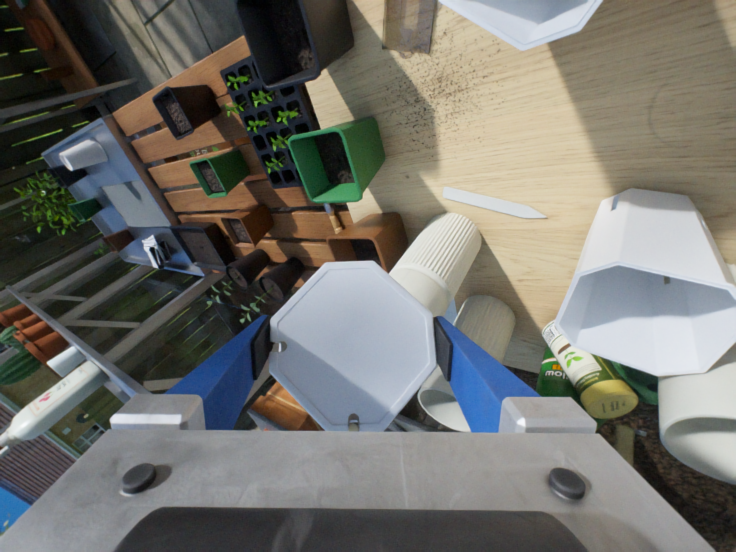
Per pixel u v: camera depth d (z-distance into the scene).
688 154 0.292
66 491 0.065
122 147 1.051
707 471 0.261
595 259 0.262
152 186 1.127
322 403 0.163
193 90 0.681
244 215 0.794
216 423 0.112
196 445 0.077
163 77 2.040
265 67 0.379
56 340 1.014
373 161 0.427
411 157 0.439
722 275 0.221
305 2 0.310
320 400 0.164
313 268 0.922
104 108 2.534
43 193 2.001
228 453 0.075
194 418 0.094
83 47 2.328
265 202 0.847
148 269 1.731
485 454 0.074
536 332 0.494
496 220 0.425
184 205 1.105
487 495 0.064
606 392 0.351
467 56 0.339
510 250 0.439
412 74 0.378
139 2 1.786
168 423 0.089
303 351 0.169
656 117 0.289
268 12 0.368
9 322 1.309
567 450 0.075
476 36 0.325
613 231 0.280
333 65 0.424
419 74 0.374
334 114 0.465
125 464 0.072
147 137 0.979
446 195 0.441
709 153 0.284
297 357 0.169
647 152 0.306
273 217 0.866
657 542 0.056
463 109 0.370
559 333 0.427
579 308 0.318
